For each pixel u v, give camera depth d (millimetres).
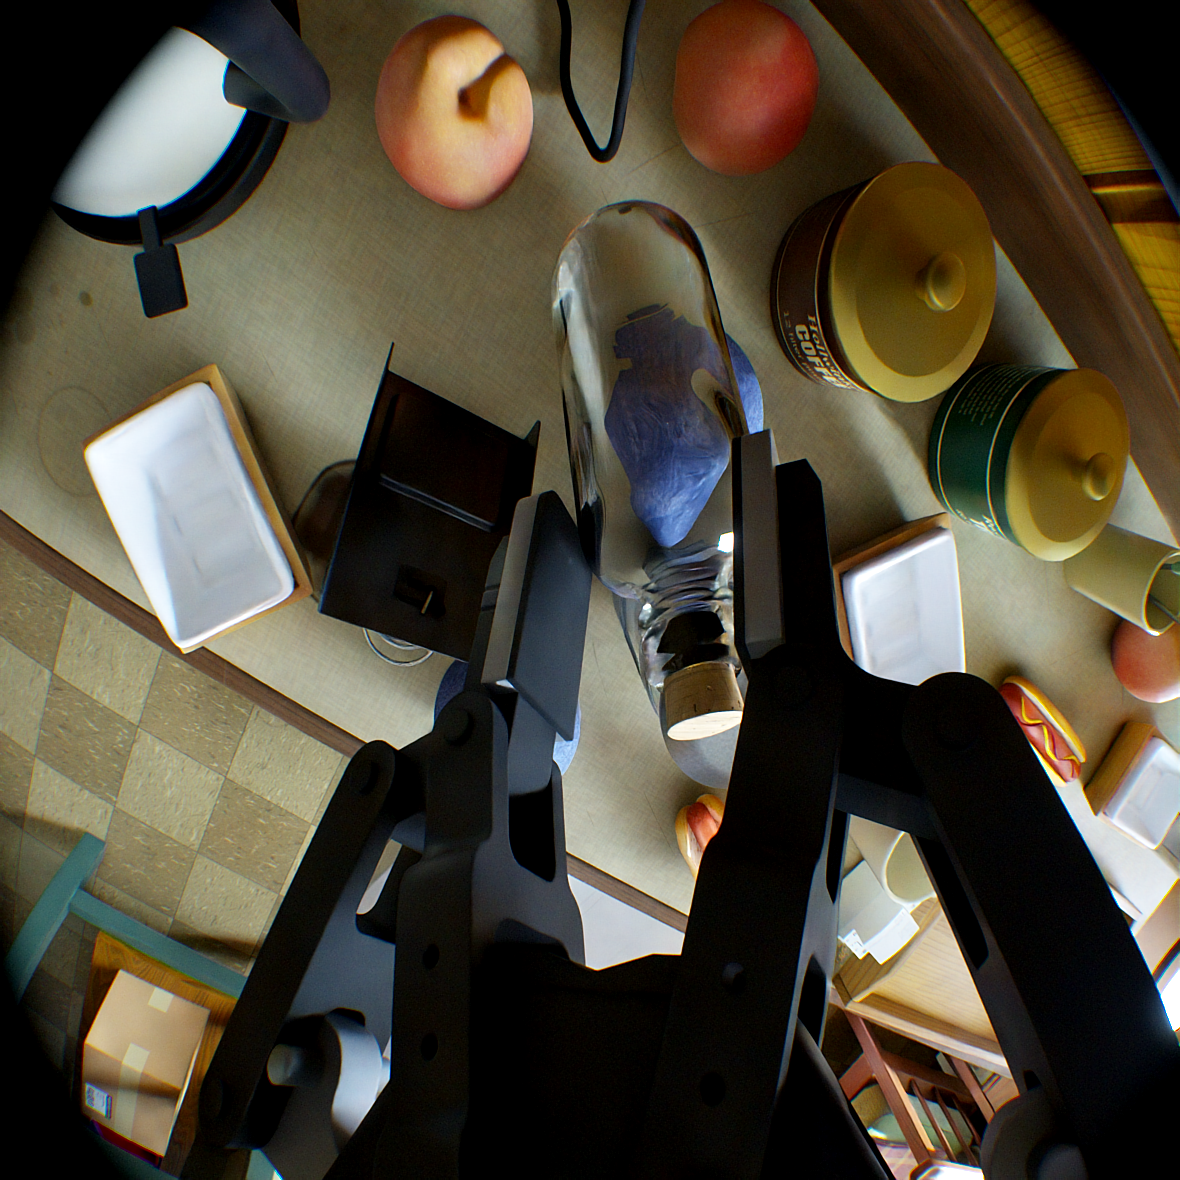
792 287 345
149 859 1417
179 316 325
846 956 605
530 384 375
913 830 78
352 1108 85
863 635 421
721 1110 53
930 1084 1800
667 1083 56
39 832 1339
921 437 430
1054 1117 51
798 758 71
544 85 320
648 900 532
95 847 1345
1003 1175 51
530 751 101
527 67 316
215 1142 78
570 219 347
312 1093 84
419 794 98
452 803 88
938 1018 664
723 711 104
